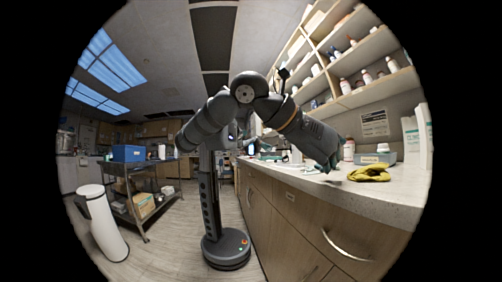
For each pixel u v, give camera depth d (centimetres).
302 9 34.5
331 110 56.0
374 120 30.7
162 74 139.3
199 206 173.2
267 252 45.9
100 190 26.3
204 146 72.0
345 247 8.6
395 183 5.4
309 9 24.0
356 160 32.0
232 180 356.2
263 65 155.7
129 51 48.8
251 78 12.5
